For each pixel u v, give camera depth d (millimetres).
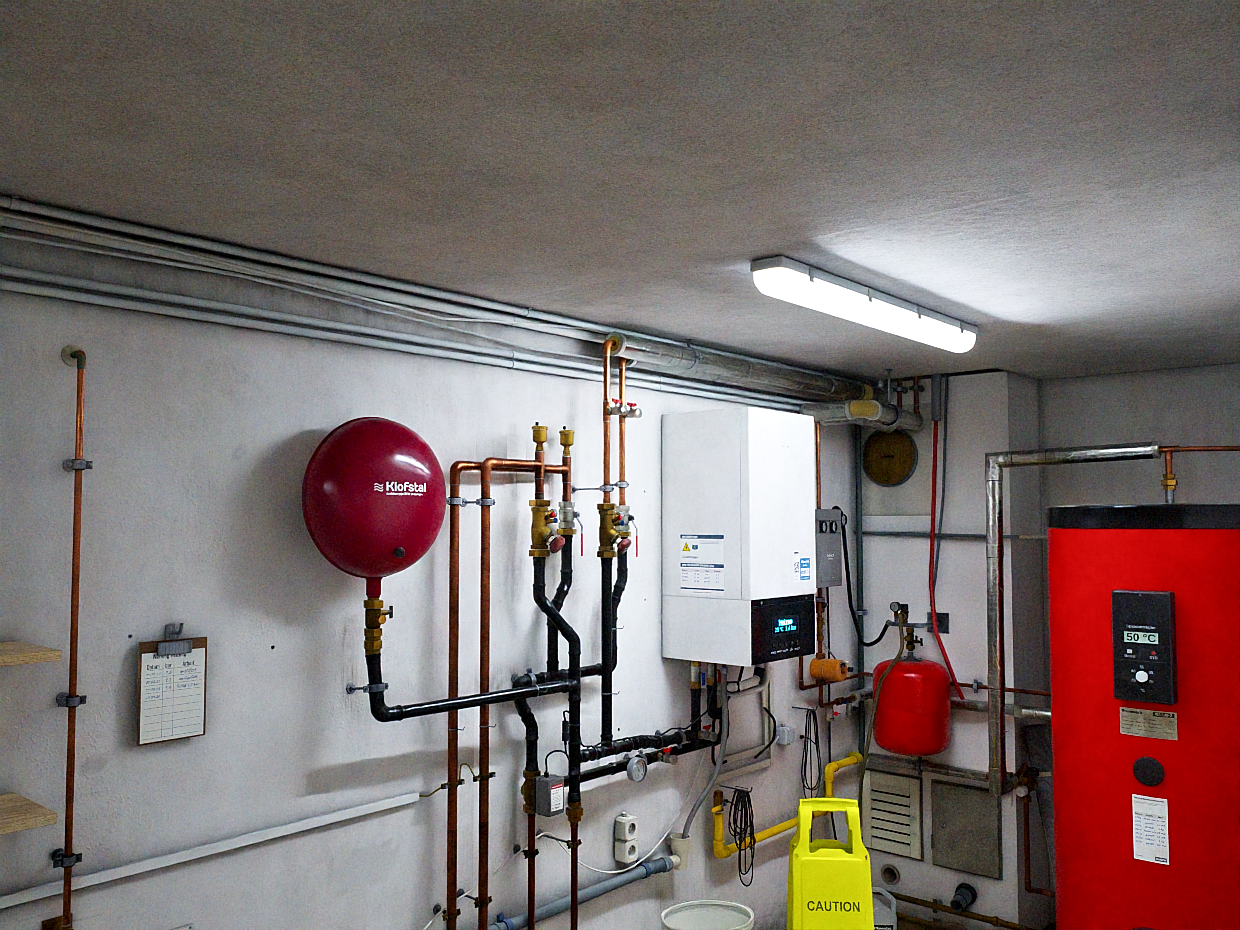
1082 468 4594
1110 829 3293
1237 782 3118
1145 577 3239
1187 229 2285
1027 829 4112
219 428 2478
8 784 2105
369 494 2546
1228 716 3131
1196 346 3815
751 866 4116
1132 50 1415
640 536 3663
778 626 3604
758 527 3533
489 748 3091
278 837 2557
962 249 2452
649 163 1861
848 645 4778
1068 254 2502
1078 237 2352
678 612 3682
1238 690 3132
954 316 3252
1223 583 3152
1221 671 3140
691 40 1385
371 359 2818
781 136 1736
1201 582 3165
